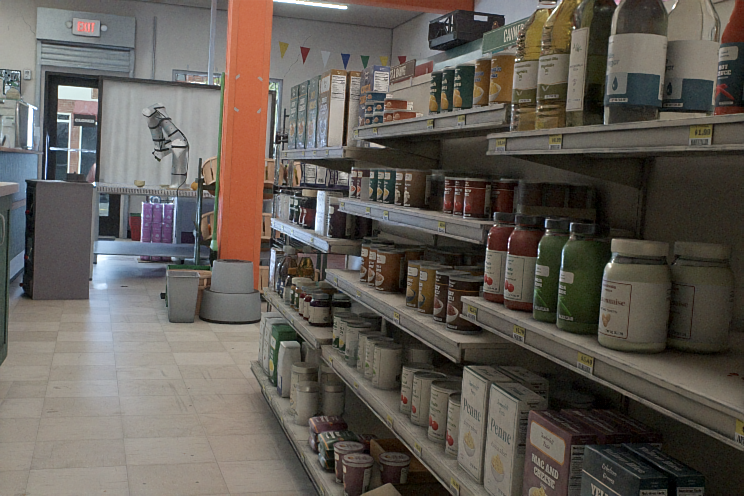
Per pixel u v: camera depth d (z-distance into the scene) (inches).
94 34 438.39
